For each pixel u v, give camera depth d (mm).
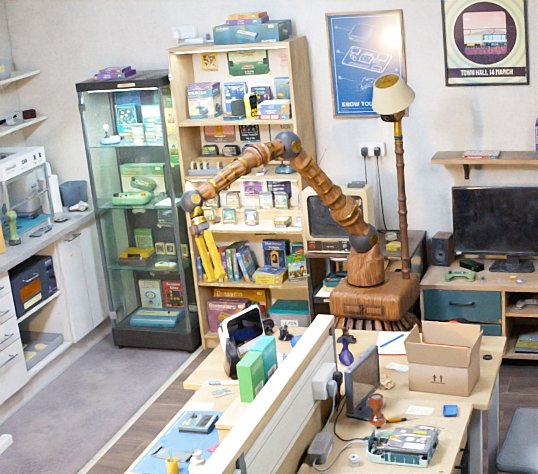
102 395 5316
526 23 4865
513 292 5236
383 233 5414
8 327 5026
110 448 4733
